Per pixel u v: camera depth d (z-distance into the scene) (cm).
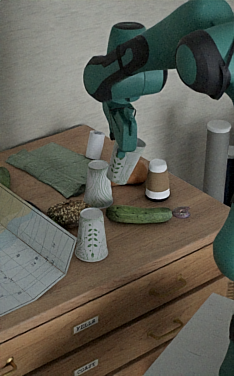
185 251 197.4
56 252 183.2
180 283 203.5
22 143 245.6
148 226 204.4
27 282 181.9
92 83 169.6
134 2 251.6
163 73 172.8
